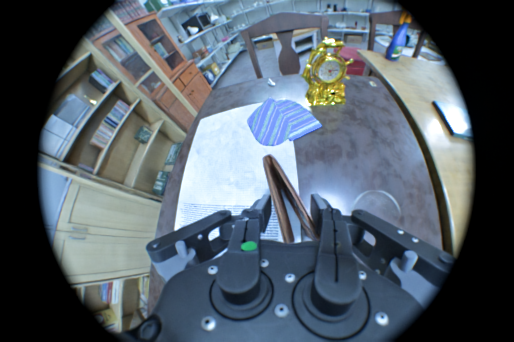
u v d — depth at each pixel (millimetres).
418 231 113
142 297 763
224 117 367
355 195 184
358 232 56
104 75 464
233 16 1905
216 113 392
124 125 868
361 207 173
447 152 117
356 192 186
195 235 58
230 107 382
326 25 314
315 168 228
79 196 395
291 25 359
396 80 232
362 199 177
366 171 192
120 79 570
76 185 379
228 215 80
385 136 200
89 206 453
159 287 205
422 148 162
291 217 206
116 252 579
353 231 58
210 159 313
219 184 275
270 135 283
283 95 336
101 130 556
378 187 173
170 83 720
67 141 334
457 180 93
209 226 67
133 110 931
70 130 343
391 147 187
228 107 385
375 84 261
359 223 54
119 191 471
